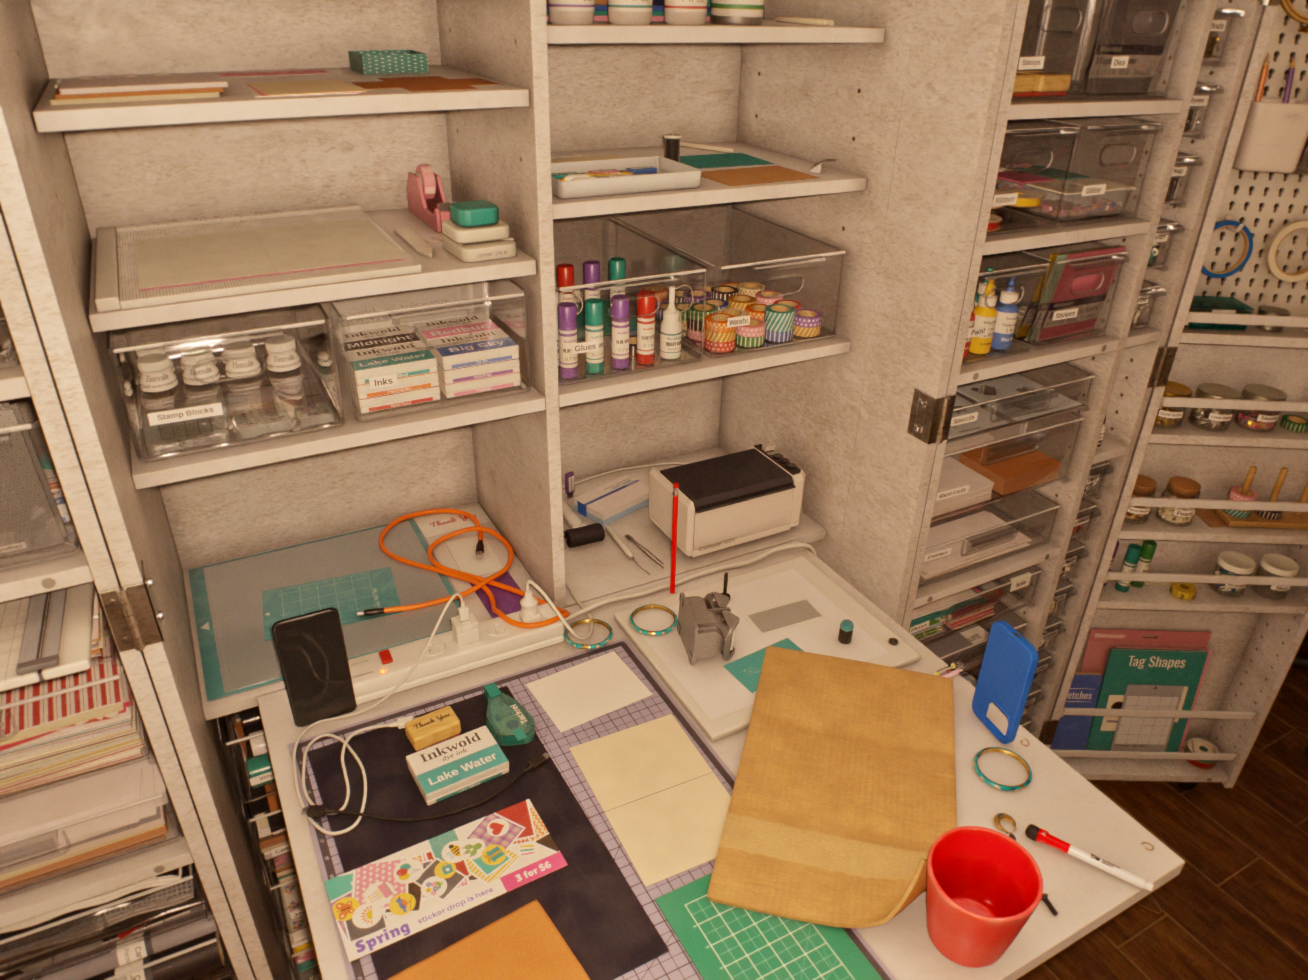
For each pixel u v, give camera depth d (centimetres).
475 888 92.6
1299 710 229.5
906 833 100.1
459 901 91.2
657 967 85.9
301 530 147.9
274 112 89.4
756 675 121.3
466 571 142.5
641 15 105.0
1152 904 179.3
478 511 158.5
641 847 97.8
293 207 125.7
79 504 78.2
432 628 129.8
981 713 115.8
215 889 104.0
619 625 131.4
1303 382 162.2
